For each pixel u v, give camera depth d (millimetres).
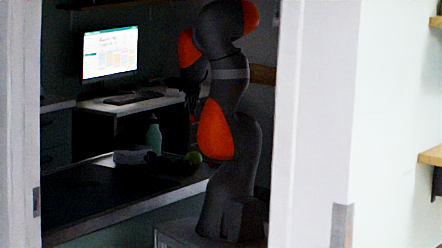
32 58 2996
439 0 2731
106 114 5822
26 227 3126
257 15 3523
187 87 3923
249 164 3616
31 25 2941
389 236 2756
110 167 4171
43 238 3281
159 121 6608
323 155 2484
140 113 6669
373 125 2525
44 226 3384
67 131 5446
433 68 2788
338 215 2504
